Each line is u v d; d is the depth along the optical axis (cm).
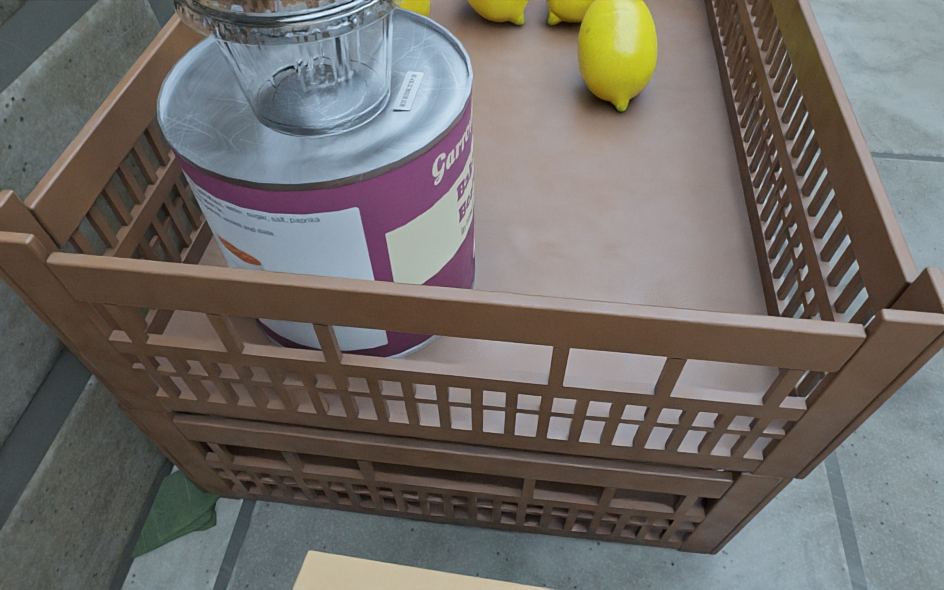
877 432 53.5
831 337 24.6
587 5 60.1
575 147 51.8
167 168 39.2
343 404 34.0
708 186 49.0
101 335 31.1
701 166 50.4
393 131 29.6
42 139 34.6
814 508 49.5
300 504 48.6
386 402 34.0
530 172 49.9
